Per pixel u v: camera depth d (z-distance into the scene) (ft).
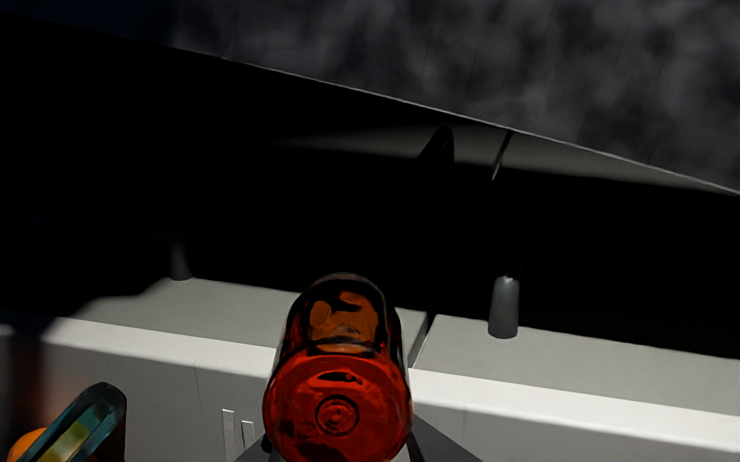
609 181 2.336
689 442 1.225
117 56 4.510
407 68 1.332
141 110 3.399
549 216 2.121
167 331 1.690
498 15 1.235
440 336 1.608
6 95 4.923
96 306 1.811
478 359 1.525
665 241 1.948
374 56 1.341
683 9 1.132
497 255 1.924
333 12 1.327
